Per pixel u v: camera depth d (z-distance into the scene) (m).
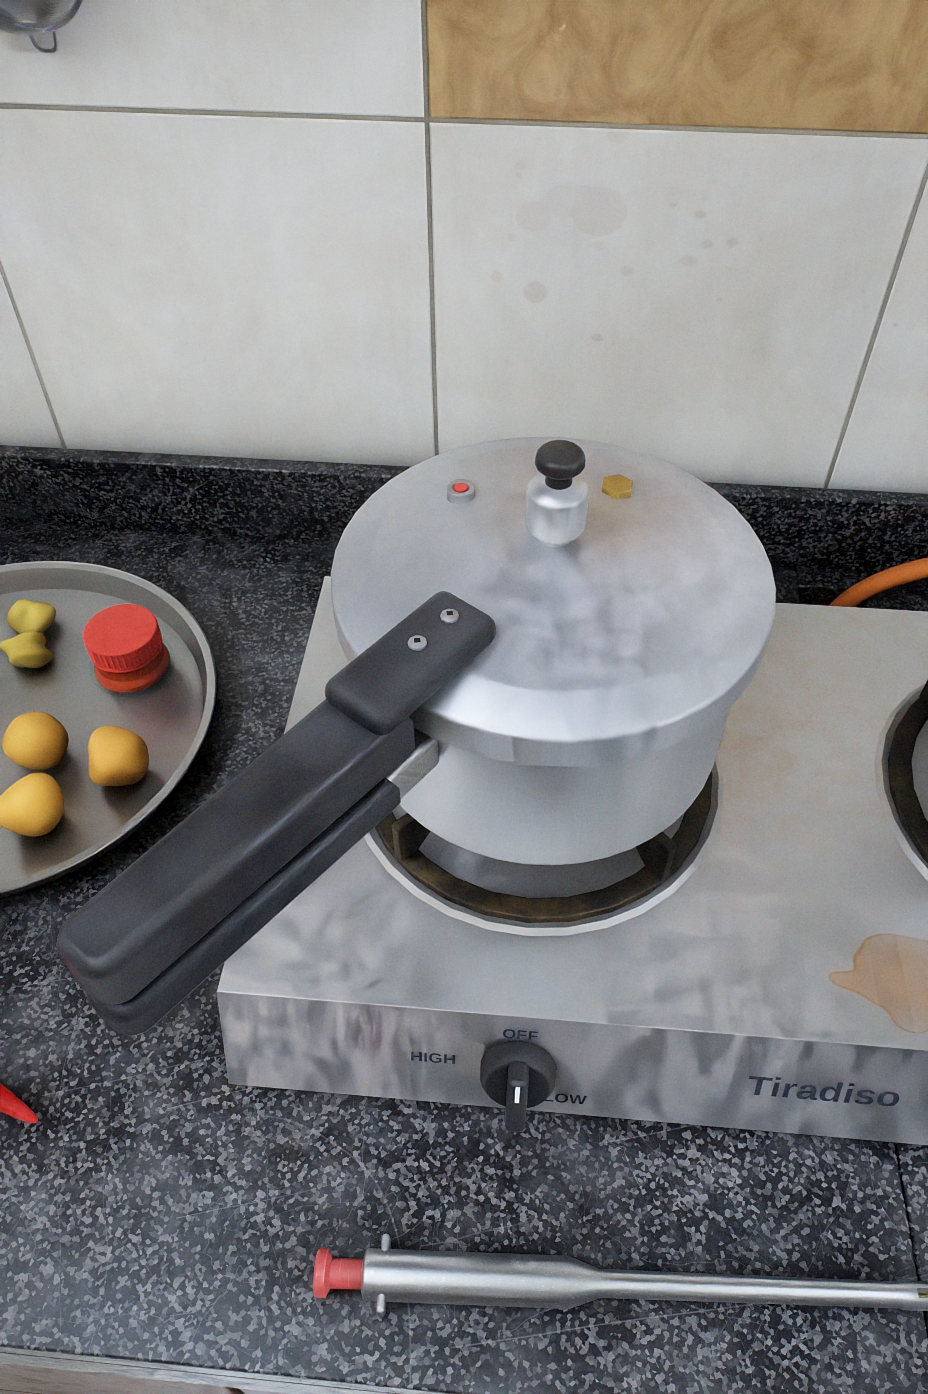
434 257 0.686
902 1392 0.473
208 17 0.591
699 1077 0.512
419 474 0.518
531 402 0.763
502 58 0.594
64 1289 0.501
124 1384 0.761
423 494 0.501
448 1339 0.487
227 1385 0.521
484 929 0.532
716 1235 0.516
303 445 0.810
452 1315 0.494
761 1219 0.521
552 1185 0.531
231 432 0.807
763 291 0.684
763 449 0.776
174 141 0.644
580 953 0.523
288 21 0.589
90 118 0.638
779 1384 0.475
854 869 0.555
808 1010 0.504
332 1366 0.480
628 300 0.697
